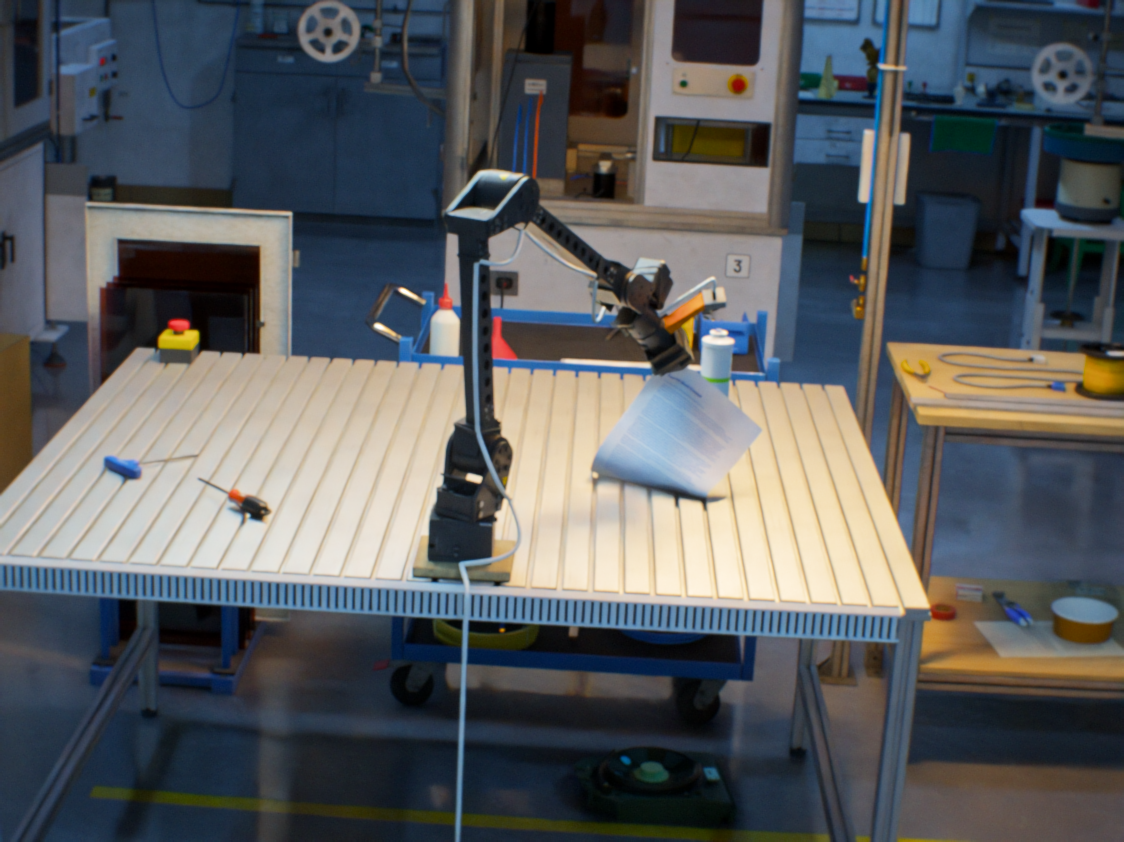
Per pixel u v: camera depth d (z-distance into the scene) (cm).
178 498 337.3
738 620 303.6
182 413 385.3
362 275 901.2
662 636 467.1
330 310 834.0
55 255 719.6
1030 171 946.7
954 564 572.6
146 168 1037.3
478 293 301.0
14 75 665.8
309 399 401.8
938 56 1004.2
